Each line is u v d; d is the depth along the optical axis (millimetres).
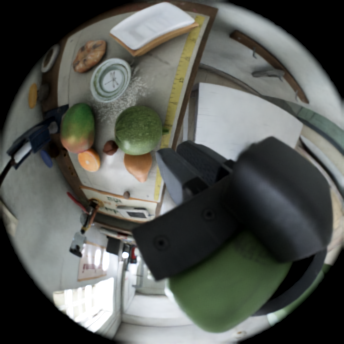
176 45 84
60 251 217
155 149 243
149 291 2447
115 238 758
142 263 2662
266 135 256
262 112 207
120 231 655
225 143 292
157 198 382
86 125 137
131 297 1480
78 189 432
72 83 90
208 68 525
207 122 251
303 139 695
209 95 200
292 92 195
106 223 619
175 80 139
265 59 119
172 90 153
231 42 130
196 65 134
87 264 433
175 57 104
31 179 124
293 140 243
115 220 664
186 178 53
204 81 648
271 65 130
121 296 842
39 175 177
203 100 210
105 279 633
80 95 123
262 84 375
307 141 599
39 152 163
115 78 116
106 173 296
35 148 68
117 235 643
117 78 117
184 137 905
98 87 118
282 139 253
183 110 211
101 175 302
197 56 117
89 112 130
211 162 63
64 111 144
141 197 381
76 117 111
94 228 713
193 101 789
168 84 144
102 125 189
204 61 425
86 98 134
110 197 456
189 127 970
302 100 161
